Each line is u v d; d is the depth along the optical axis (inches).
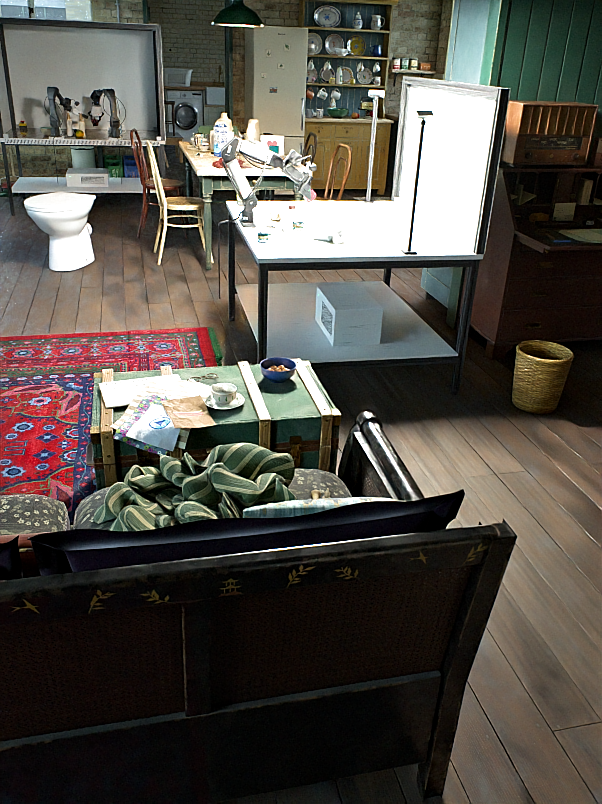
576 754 71.06
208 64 495.36
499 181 154.01
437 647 57.20
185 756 56.04
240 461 75.96
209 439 93.81
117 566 47.34
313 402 99.89
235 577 45.75
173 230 262.50
